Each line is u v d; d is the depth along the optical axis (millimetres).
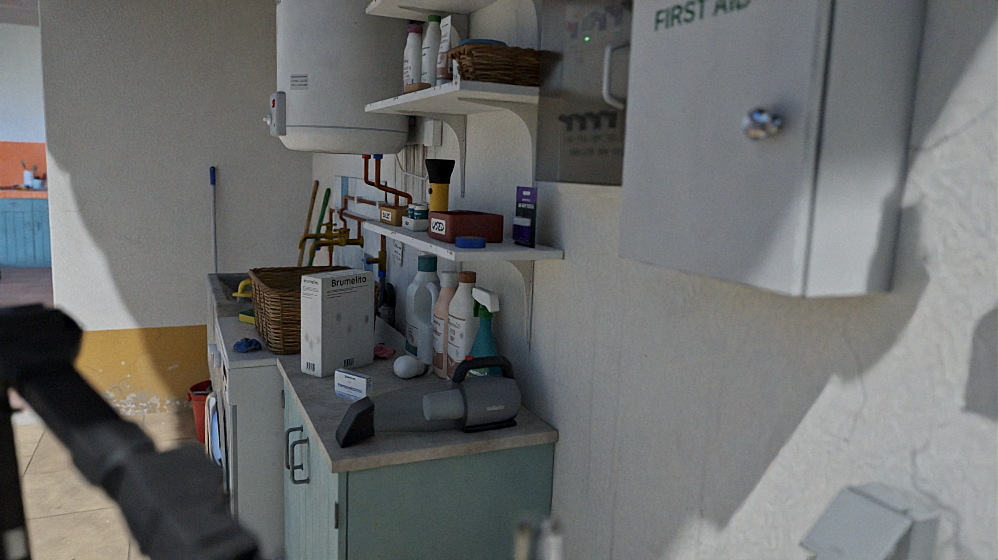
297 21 2052
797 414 916
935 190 743
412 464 1379
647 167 943
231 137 3865
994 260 691
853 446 841
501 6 1699
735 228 798
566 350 1457
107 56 3570
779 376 942
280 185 4008
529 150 1585
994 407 695
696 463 1098
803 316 903
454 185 2013
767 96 750
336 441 1387
